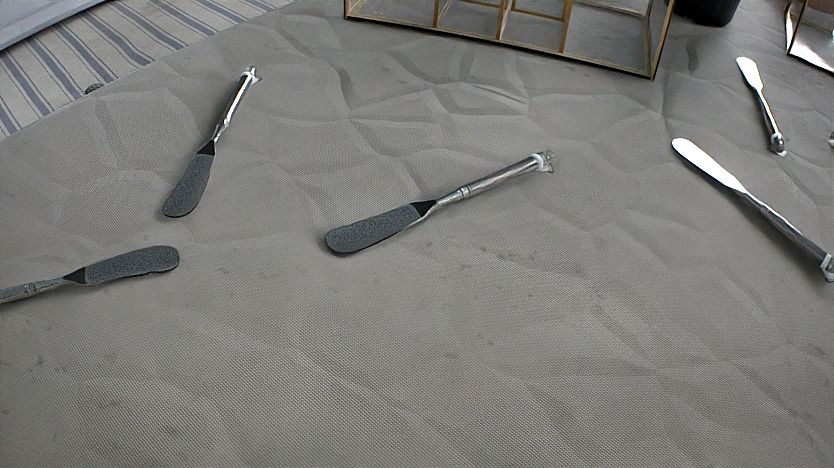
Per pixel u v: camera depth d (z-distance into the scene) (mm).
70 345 272
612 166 391
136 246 321
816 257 335
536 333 297
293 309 299
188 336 283
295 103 420
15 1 522
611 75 473
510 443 255
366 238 332
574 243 341
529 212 356
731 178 386
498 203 360
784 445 252
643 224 355
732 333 300
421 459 248
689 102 455
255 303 300
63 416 245
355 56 467
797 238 345
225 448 245
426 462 248
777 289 323
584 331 299
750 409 267
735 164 404
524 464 248
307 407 262
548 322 302
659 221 357
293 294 306
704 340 297
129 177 359
